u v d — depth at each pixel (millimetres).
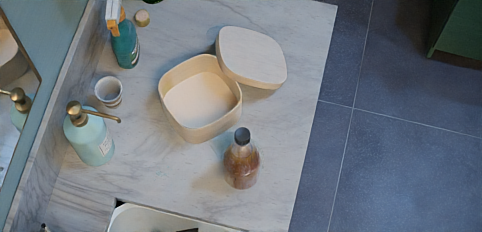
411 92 2372
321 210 2212
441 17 2255
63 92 1299
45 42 1196
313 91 1449
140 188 1369
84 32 1336
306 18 1517
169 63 1475
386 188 2239
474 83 2386
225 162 1273
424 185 2242
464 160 2275
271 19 1516
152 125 1420
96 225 1340
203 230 1403
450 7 2122
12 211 1186
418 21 2482
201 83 1452
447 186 2240
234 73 1352
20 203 1199
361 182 2248
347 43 2445
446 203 2218
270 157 1393
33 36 1136
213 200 1359
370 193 2233
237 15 1520
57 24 1232
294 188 1368
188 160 1391
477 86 2381
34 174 1240
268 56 1430
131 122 1423
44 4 1148
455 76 2396
